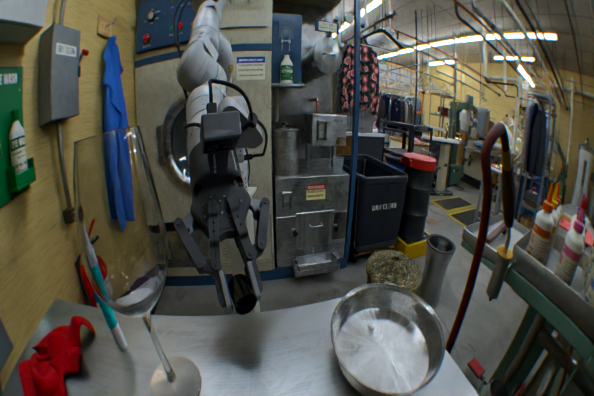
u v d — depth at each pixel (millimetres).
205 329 260
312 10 1800
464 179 4580
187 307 1426
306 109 2055
